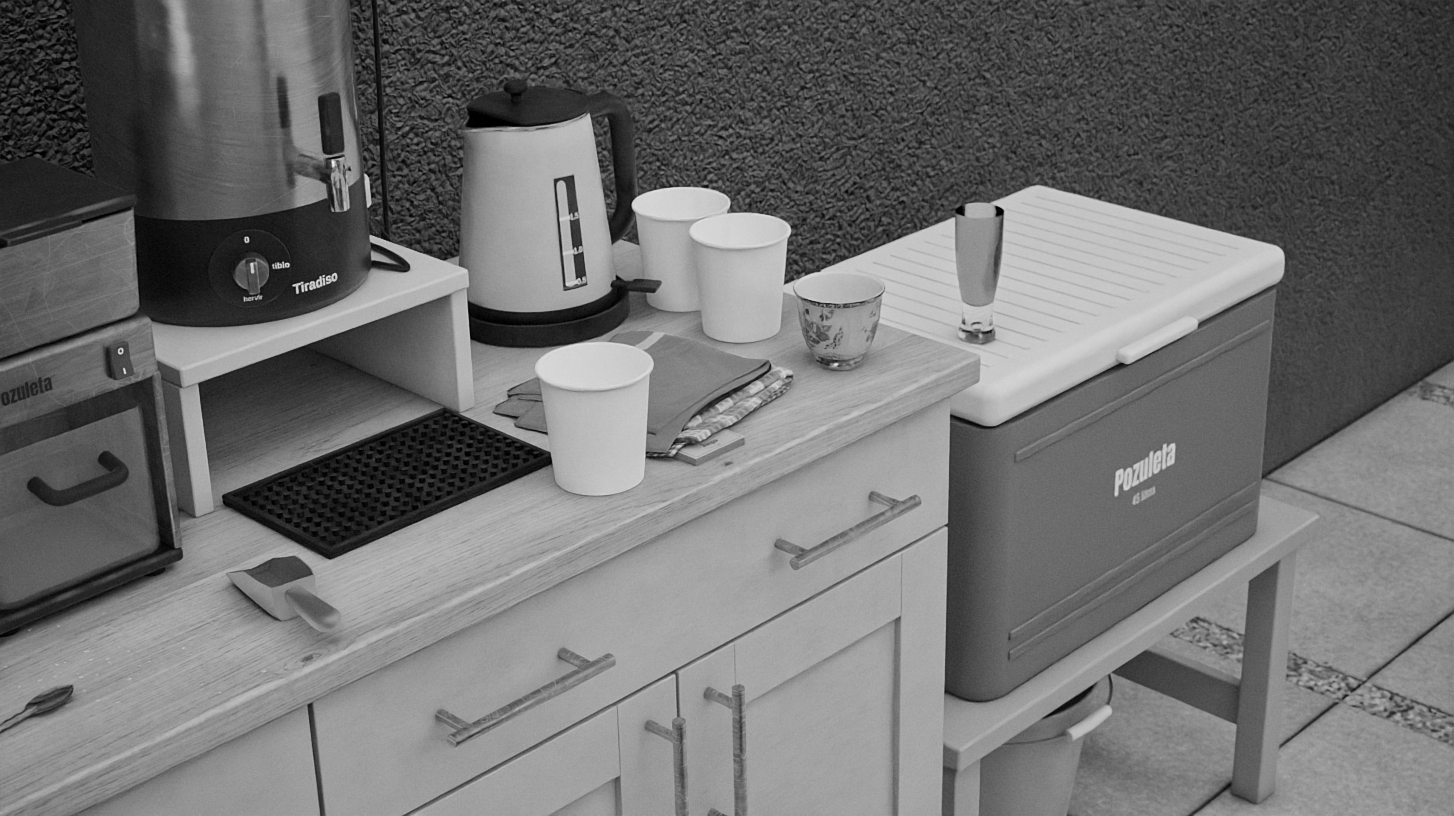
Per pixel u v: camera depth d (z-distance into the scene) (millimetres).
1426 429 4047
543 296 2137
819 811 2155
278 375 2098
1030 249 2653
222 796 1594
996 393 2281
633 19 2492
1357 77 3749
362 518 1796
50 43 1979
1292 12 3536
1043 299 2497
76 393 1626
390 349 2055
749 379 1997
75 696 1567
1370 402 4110
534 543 1767
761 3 2636
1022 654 2444
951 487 2352
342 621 1658
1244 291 2592
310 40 1797
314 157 1805
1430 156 4029
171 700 1559
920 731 2232
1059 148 3161
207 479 1820
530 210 2112
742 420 1975
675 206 2261
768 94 2687
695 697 1957
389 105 2275
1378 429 4053
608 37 2472
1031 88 3074
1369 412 4118
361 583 1713
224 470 1907
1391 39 3803
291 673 1590
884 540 2100
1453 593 3480
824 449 1964
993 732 2386
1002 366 2327
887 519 2019
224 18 1746
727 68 2623
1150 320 2459
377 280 1940
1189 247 2645
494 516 1813
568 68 2441
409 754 1720
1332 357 3949
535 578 1741
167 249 1823
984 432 2303
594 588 1824
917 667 2197
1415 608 3440
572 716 1846
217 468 1911
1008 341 2384
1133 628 2572
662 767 1949
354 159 1884
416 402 2031
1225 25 3399
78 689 1576
